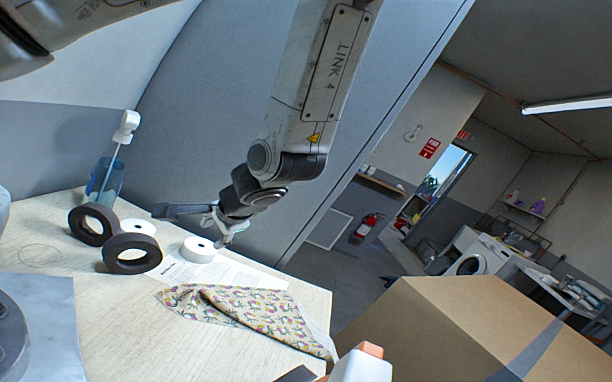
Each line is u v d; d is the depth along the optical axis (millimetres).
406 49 513
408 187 2787
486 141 3850
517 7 1121
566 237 2422
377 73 534
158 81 590
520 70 1820
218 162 623
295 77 188
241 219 341
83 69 407
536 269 2286
